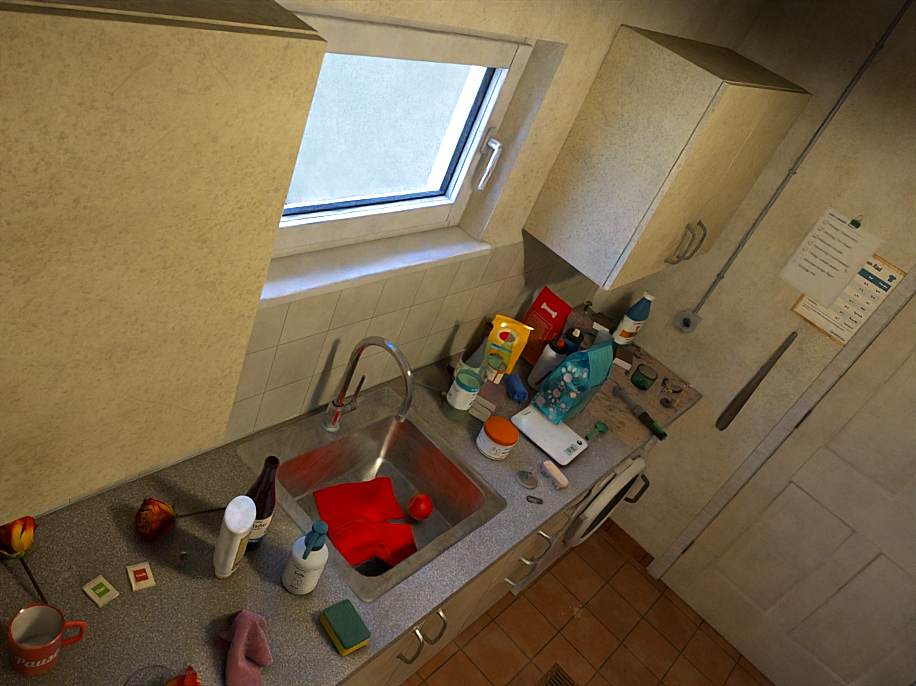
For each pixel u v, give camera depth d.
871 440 2.477
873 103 2.229
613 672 2.703
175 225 0.747
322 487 1.929
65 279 0.690
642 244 1.952
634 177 1.860
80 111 0.595
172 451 0.998
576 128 1.932
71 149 0.611
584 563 3.093
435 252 1.841
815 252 2.436
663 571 3.142
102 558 1.369
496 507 1.868
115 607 1.305
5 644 1.187
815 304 2.478
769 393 2.663
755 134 2.062
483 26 1.415
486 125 1.761
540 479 2.023
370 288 1.731
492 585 2.241
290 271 1.529
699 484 2.939
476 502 1.913
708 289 2.719
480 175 1.929
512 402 2.261
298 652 1.368
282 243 1.496
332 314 1.684
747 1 2.251
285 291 1.466
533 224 2.094
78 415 0.820
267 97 0.727
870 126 2.250
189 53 0.633
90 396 0.815
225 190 0.766
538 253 2.328
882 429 2.446
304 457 1.779
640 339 2.955
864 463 2.511
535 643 2.677
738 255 2.616
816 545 2.690
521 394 2.241
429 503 1.937
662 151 1.795
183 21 0.625
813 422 2.587
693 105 1.719
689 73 1.706
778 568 2.810
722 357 2.748
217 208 0.774
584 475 2.109
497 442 1.972
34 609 1.167
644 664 2.786
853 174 2.313
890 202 2.265
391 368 2.091
